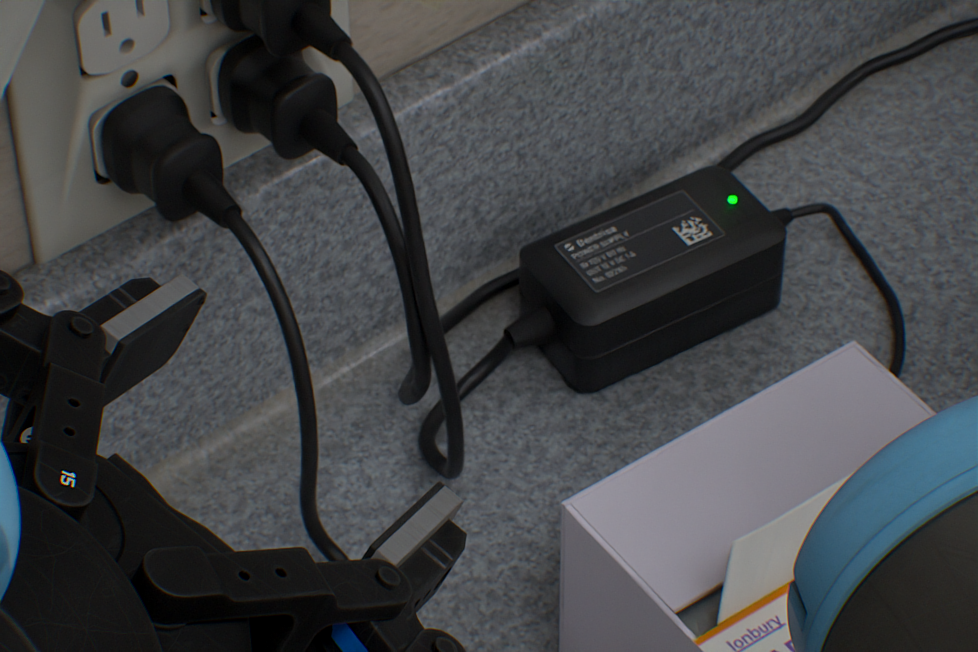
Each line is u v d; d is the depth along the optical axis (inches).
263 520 36.43
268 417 37.71
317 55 35.58
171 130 33.29
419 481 36.90
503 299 39.44
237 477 36.99
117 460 20.65
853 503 16.06
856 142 41.85
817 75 42.54
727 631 31.04
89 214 34.37
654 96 39.95
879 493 15.93
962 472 15.65
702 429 33.34
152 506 20.38
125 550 19.84
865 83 42.87
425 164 37.23
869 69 42.81
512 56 37.34
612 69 38.89
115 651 17.74
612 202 40.64
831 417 33.44
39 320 21.70
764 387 38.11
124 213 34.79
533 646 34.84
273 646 20.53
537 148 38.74
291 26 32.86
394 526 21.74
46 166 33.40
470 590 35.52
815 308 39.23
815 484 32.65
